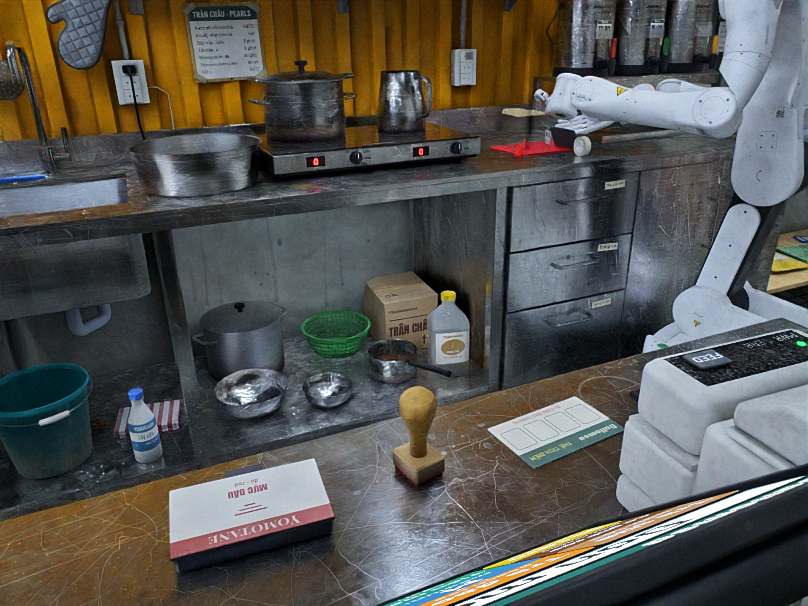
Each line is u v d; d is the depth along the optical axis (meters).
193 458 1.661
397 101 1.828
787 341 0.366
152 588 0.347
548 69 2.414
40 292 1.423
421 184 1.602
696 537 0.115
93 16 1.697
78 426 1.605
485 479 0.425
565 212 1.829
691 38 2.276
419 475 0.414
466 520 0.390
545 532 0.380
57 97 1.788
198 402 1.596
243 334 1.926
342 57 2.067
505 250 1.818
